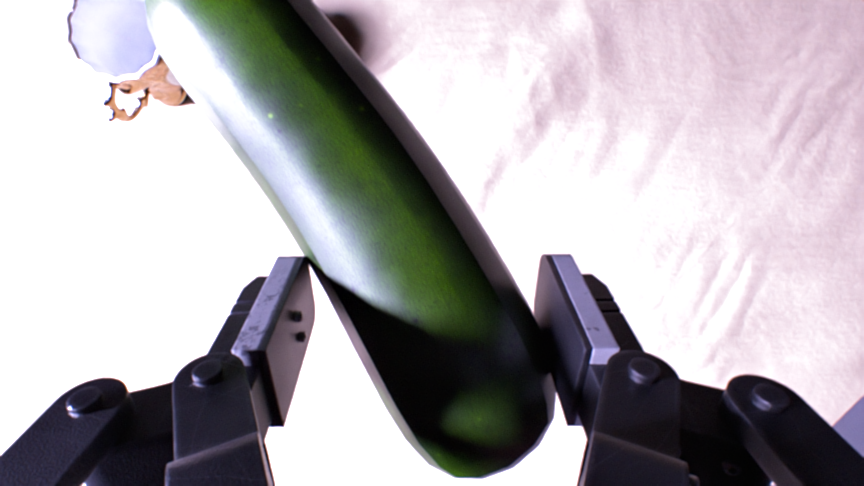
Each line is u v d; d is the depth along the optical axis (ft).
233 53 0.342
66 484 0.221
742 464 0.254
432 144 1.211
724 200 1.233
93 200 1.226
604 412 0.247
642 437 0.233
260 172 0.373
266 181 0.375
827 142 1.214
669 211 1.237
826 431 0.234
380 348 0.360
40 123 1.200
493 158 1.211
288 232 1.235
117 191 1.223
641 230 1.244
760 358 1.292
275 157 0.359
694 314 1.273
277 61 0.345
